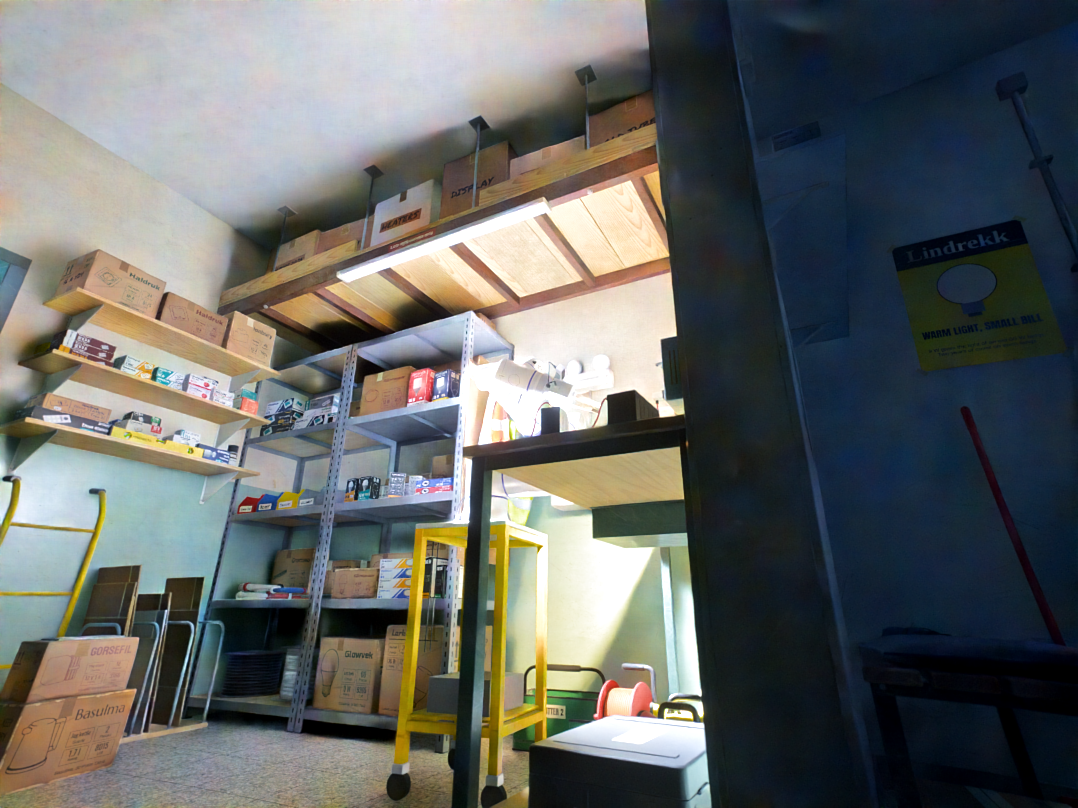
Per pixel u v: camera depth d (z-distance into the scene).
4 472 2.482
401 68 2.579
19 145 2.746
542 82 2.633
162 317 2.895
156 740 2.429
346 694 2.492
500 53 2.501
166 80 2.674
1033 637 1.820
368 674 2.475
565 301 3.192
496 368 1.987
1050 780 1.715
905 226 2.428
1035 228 2.198
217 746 2.295
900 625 1.979
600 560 2.582
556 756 1.008
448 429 3.196
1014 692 0.795
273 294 3.212
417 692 2.340
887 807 1.677
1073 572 1.827
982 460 1.972
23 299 2.640
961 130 2.456
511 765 2.004
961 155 2.420
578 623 2.532
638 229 2.718
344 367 3.227
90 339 2.631
